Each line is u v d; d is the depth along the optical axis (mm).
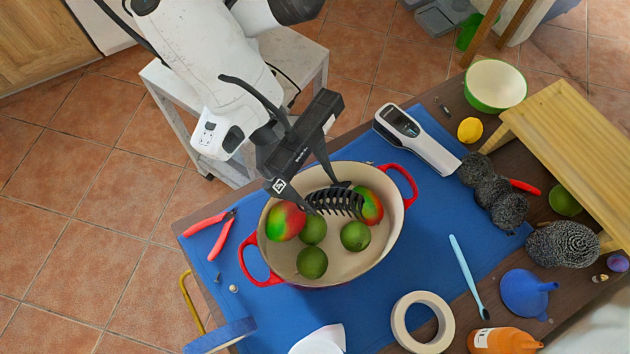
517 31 1925
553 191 803
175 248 1536
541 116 756
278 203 716
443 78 1923
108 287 1468
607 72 1962
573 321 777
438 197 831
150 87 1050
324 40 2011
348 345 704
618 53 2017
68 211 1591
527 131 741
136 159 1698
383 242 776
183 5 341
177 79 1011
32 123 1763
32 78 1820
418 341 711
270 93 432
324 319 723
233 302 732
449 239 792
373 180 770
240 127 426
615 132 744
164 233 1561
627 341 571
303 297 738
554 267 774
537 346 530
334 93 445
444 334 681
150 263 1509
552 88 786
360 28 2052
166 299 1454
